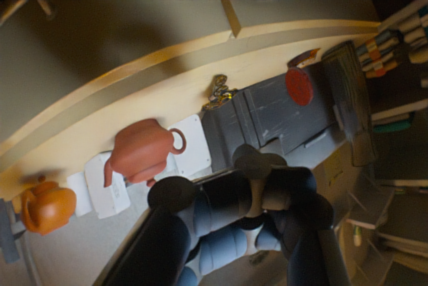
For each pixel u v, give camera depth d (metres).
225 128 0.298
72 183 0.290
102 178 0.254
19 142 0.104
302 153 0.321
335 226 0.654
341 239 0.734
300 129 0.324
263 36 0.175
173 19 0.133
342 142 0.352
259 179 0.063
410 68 0.615
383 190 0.666
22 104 0.093
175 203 0.053
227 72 0.200
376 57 0.628
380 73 0.642
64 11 0.108
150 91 0.153
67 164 0.214
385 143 0.899
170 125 0.342
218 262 0.067
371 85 0.894
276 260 0.609
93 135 0.174
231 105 0.304
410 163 0.603
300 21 0.170
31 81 0.097
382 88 0.873
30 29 0.097
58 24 0.106
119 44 0.121
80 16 0.113
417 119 0.639
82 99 0.127
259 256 0.593
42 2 0.085
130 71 0.132
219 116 0.299
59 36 0.107
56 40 0.106
